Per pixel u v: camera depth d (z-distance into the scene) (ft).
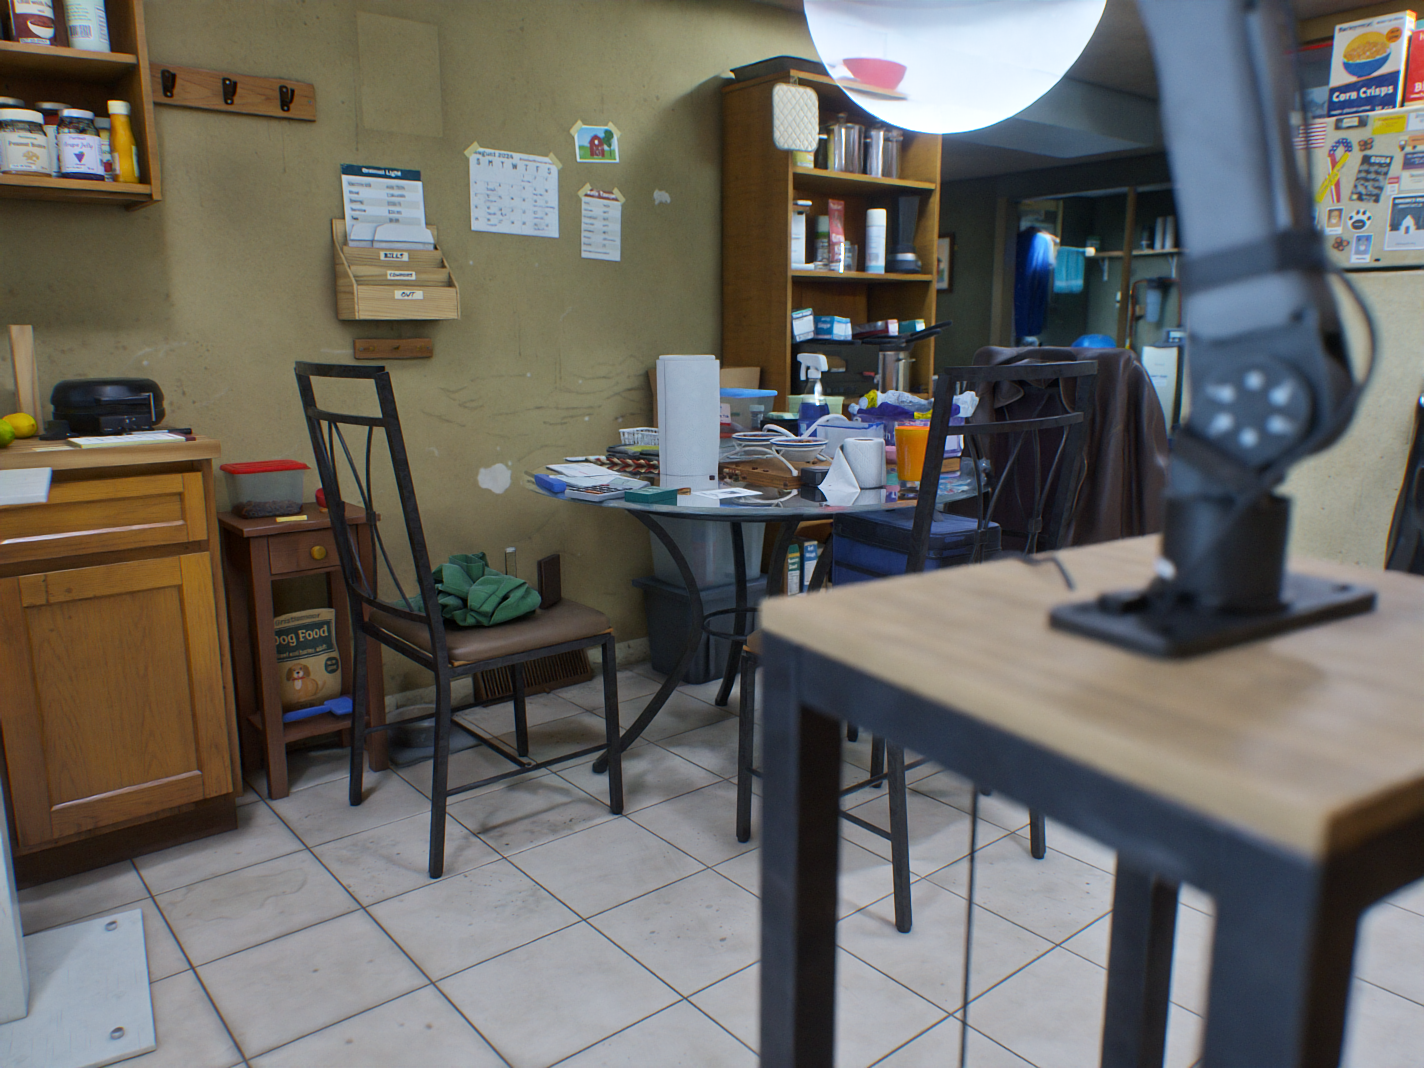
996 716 1.480
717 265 11.388
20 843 6.570
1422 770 1.203
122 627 6.778
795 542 11.955
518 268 9.901
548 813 7.946
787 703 1.921
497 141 9.582
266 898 6.781
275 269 8.536
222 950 6.215
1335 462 10.937
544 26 9.707
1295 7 11.502
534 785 8.433
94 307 7.776
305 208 8.613
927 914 6.552
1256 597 1.731
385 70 8.856
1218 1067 1.235
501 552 10.231
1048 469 9.494
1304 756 1.241
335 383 8.977
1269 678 1.515
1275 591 1.743
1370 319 1.495
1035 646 1.673
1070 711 1.390
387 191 9.003
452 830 7.685
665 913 6.581
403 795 8.266
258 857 7.307
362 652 7.939
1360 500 10.799
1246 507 1.631
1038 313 24.870
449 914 6.583
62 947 6.181
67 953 6.121
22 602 6.388
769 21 11.347
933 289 12.085
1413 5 11.163
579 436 10.599
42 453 6.300
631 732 8.662
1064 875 7.008
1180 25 1.660
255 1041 5.419
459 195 9.429
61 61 6.843
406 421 9.426
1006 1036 5.424
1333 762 1.224
